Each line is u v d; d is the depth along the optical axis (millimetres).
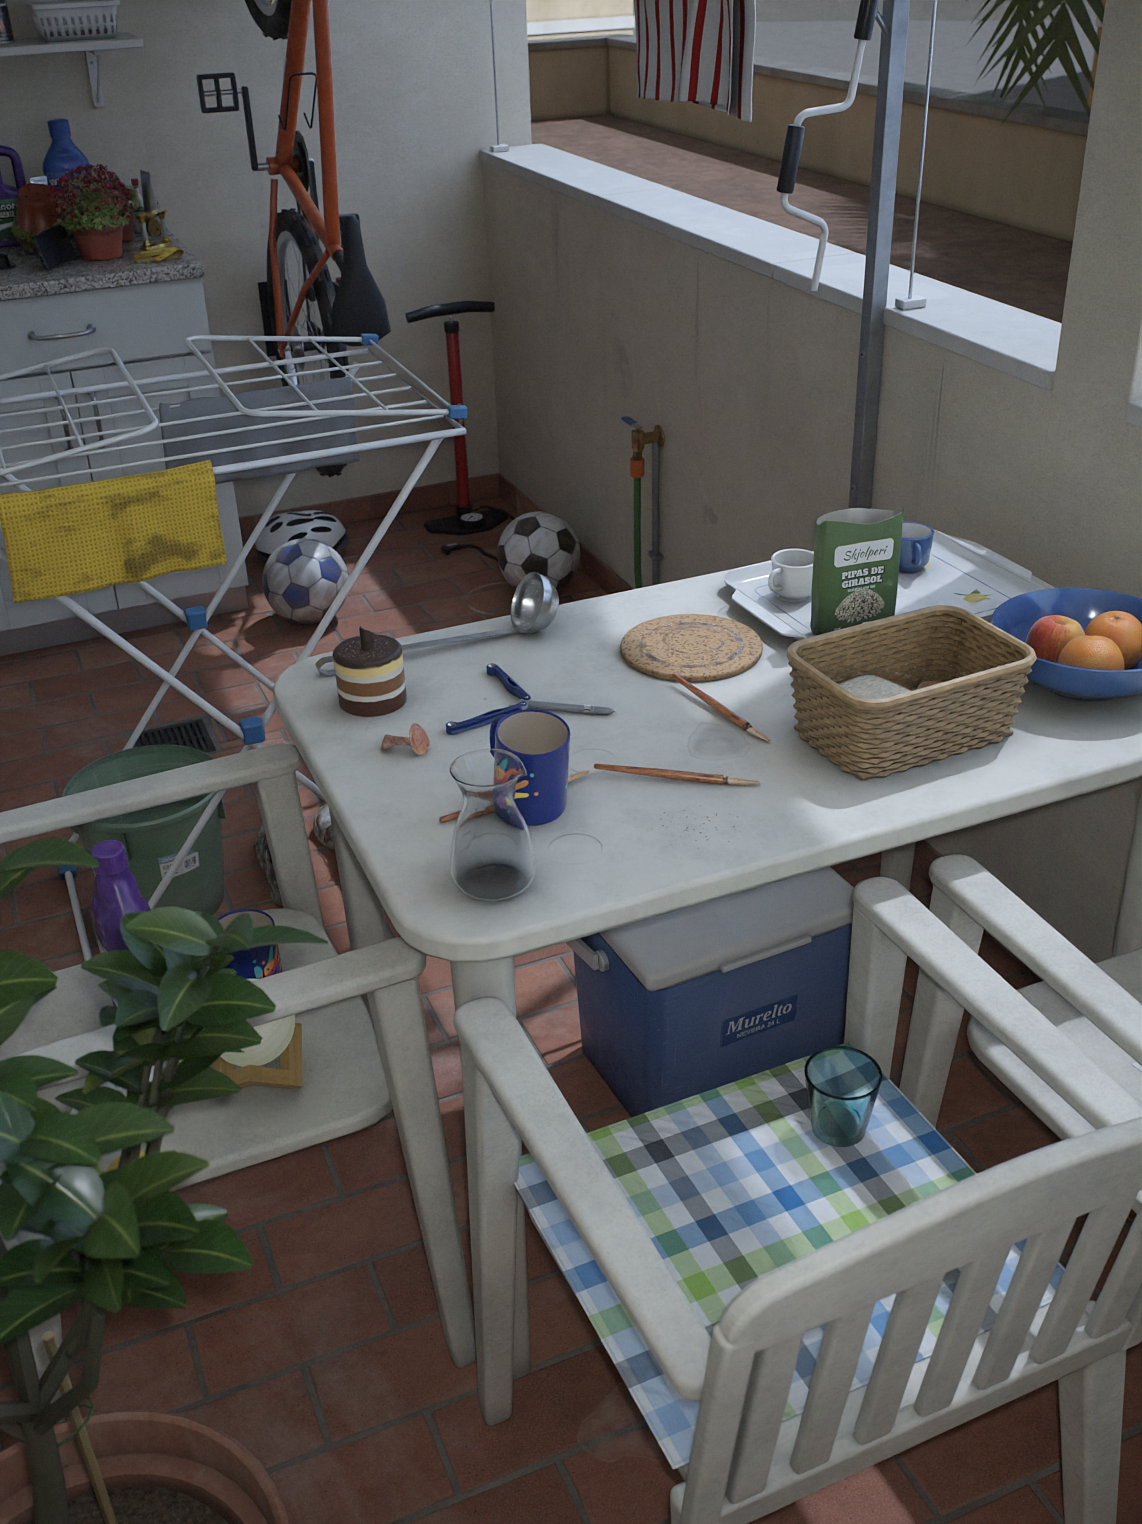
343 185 3986
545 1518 1729
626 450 3638
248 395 2498
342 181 3980
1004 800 1670
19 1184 869
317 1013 1853
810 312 2731
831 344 2690
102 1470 1510
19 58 3556
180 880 2654
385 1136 2263
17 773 3228
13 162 3573
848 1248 1061
